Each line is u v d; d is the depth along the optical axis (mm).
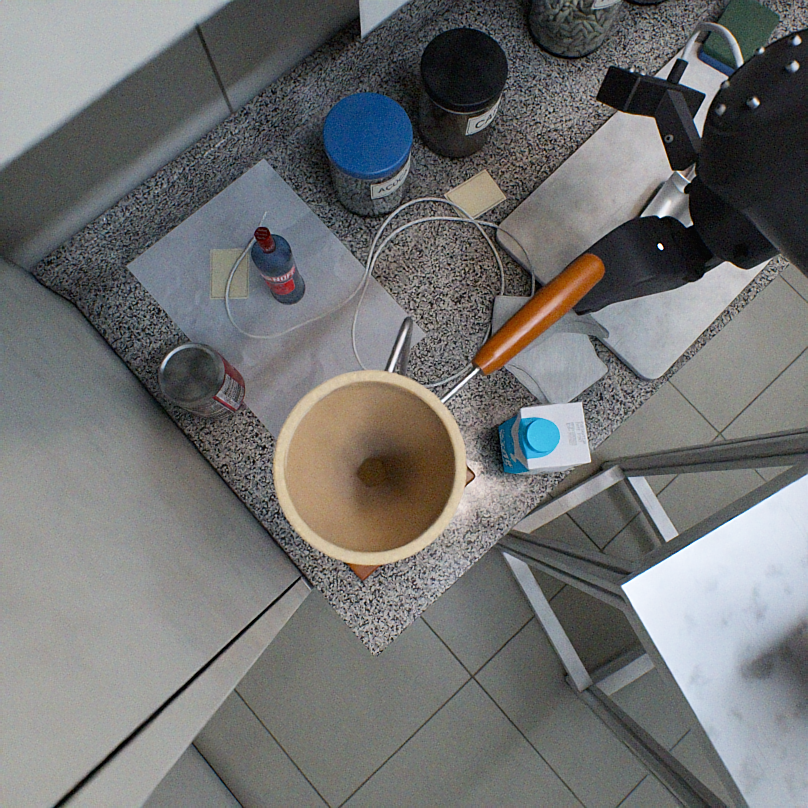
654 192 728
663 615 623
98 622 258
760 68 319
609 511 1549
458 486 328
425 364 699
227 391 622
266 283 709
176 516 449
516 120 751
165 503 449
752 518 641
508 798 1435
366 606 654
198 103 623
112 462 419
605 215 722
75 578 268
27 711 188
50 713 195
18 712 185
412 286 713
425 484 371
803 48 304
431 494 357
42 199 577
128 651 260
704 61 755
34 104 113
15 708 185
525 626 1499
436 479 360
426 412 349
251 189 728
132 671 252
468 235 725
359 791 1430
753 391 1609
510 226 717
